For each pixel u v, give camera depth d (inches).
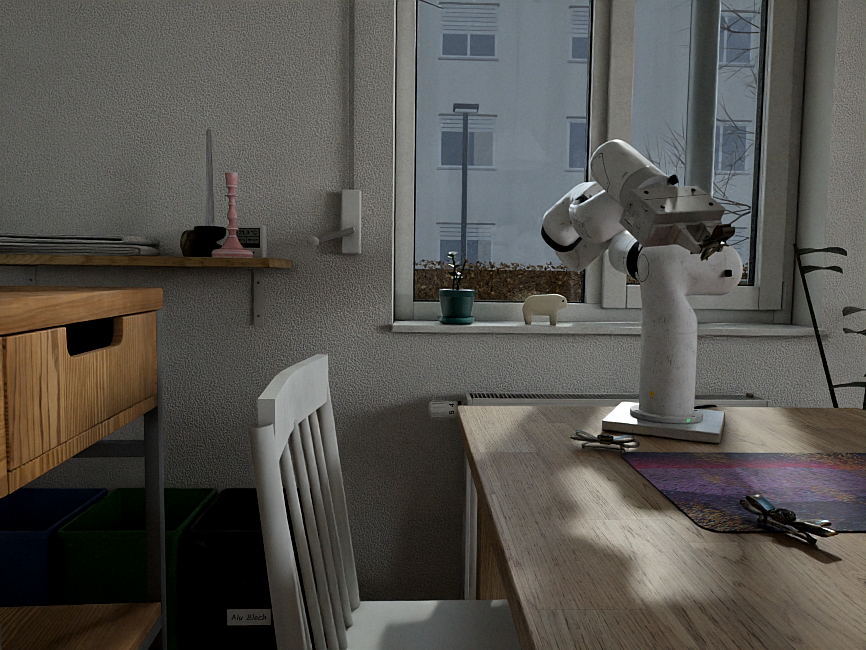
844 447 40.77
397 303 74.39
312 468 36.70
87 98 66.37
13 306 24.36
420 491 70.69
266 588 58.40
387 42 67.04
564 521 28.00
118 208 67.30
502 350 69.86
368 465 70.26
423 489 70.68
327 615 34.65
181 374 68.81
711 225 34.55
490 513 28.96
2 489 23.67
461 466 70.64
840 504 30.30
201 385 68.97
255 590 58.38
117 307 33.99
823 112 70.70
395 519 70.82
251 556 57.99
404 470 70.45
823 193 70.56
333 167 67.78
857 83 69.11
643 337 45.37
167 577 57.95
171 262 57.38
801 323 74.34
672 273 43.26
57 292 30.01
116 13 65.86
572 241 51.88
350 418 69.81
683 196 35.56
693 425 43.08
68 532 56.87
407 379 69.72
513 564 23.80
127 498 68.29
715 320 75.88
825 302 70.75
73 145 66.67
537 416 48.53
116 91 66.42
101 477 69.31
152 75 66.44
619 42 72.33
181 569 59.46
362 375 69.51
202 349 68.69
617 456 38.11
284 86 66.99
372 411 69.84
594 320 75.36
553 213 51.35
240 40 66.49
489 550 48.75
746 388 71.15
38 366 25.93
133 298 36.19
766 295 75.07
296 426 33.97
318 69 66.99
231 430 69.44
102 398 31.93
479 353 69.79
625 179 37.34
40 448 26.12
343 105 67.35
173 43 66.28
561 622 19.88
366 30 66.87
